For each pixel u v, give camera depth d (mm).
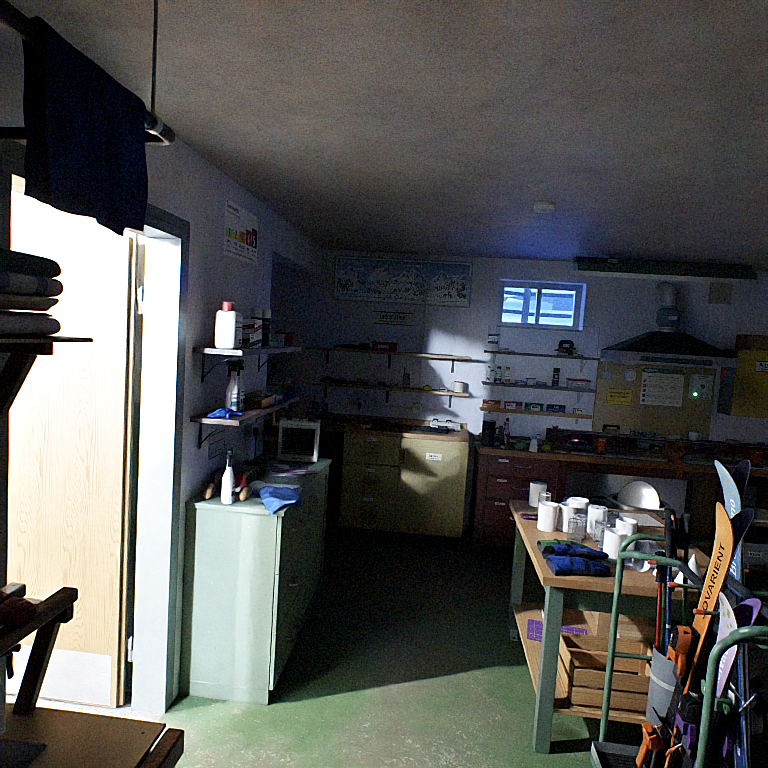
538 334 4892
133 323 2363
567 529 2830
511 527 4467
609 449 4666
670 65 1422
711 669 1430
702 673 1696
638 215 3017
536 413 4804
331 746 2351
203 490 2606
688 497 4794
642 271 4186
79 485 2418
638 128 1838
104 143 953
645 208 2860
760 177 2255
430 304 4951
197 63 1579
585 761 2359
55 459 2419
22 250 2363
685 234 3420
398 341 5015
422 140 2081
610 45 1347
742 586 1785
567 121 1818
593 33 1300
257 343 2868
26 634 1109
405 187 2754
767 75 1441
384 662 2978
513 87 1601
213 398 2780
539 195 2742
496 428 4901
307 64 1543
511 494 4448
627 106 1678
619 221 3187
